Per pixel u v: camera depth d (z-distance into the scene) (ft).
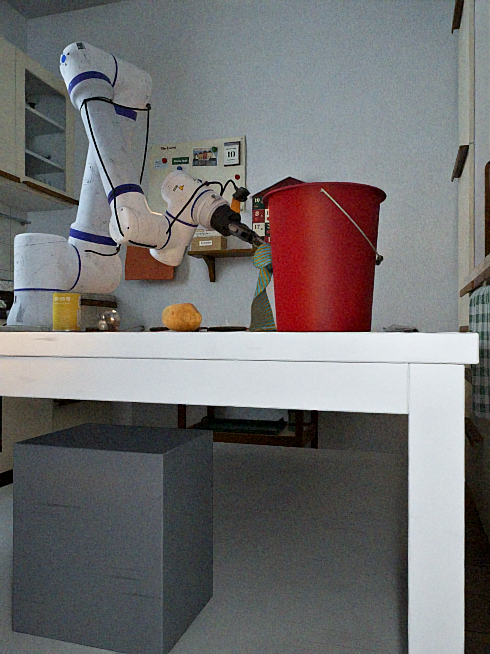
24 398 8.034
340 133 9.186
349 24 9.150
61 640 2.759
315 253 4.077
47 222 10.828
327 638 2.790
